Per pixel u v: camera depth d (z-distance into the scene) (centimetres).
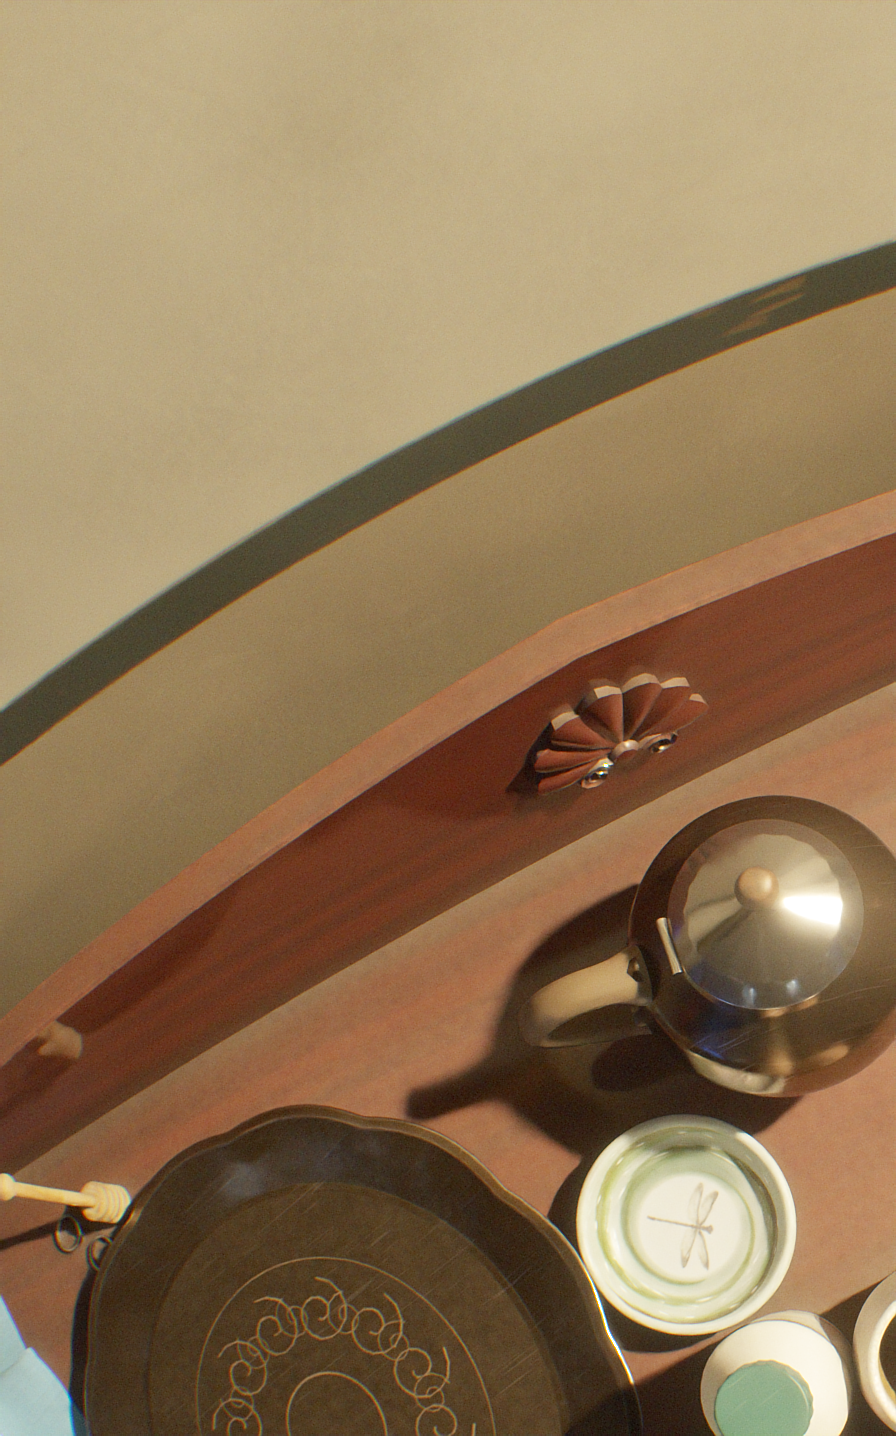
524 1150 54.8
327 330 28.1
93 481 27.4
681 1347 52.8
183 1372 50.4
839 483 49.4
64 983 43.9
